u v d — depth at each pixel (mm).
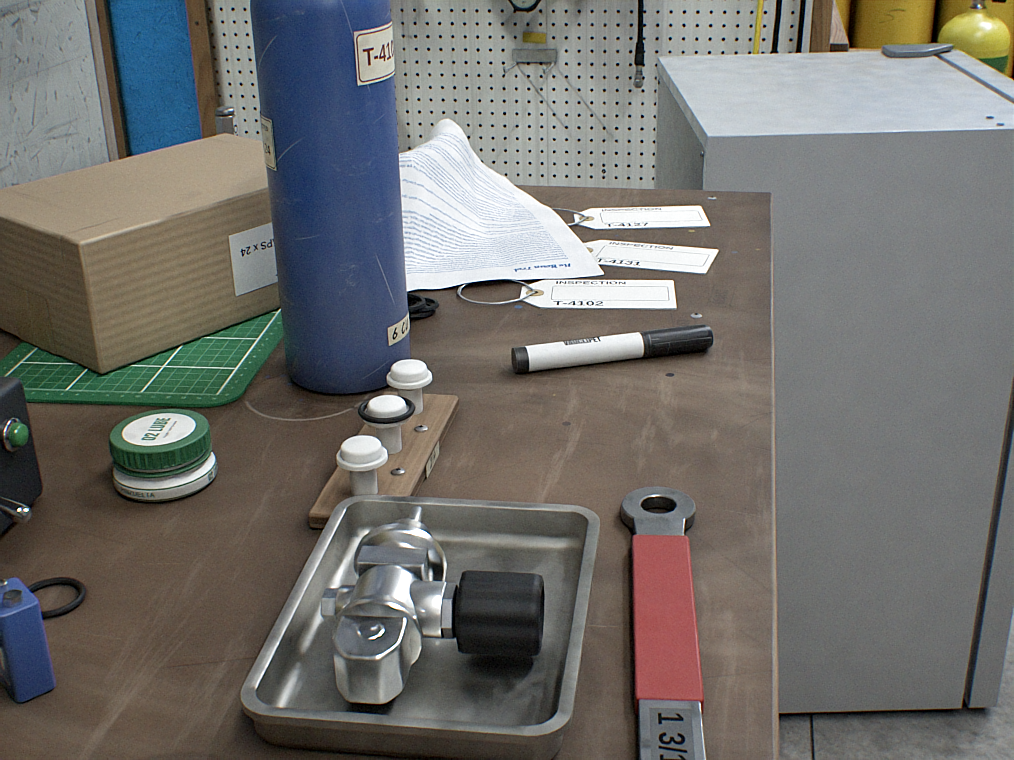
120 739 524
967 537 1723
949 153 1504
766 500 686
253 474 725
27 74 1133
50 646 583
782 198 1524
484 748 499
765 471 715
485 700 539
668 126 1824
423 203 1058
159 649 579
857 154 1503
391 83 762
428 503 648
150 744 521
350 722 498
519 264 1027
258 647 579
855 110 1587
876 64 1838
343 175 755
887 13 3822
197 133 2756
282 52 728
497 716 529
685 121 1661
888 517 1709
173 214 856
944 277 1568
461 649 550
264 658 535
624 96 2562
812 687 1824
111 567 641
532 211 1146
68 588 625
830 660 1805
